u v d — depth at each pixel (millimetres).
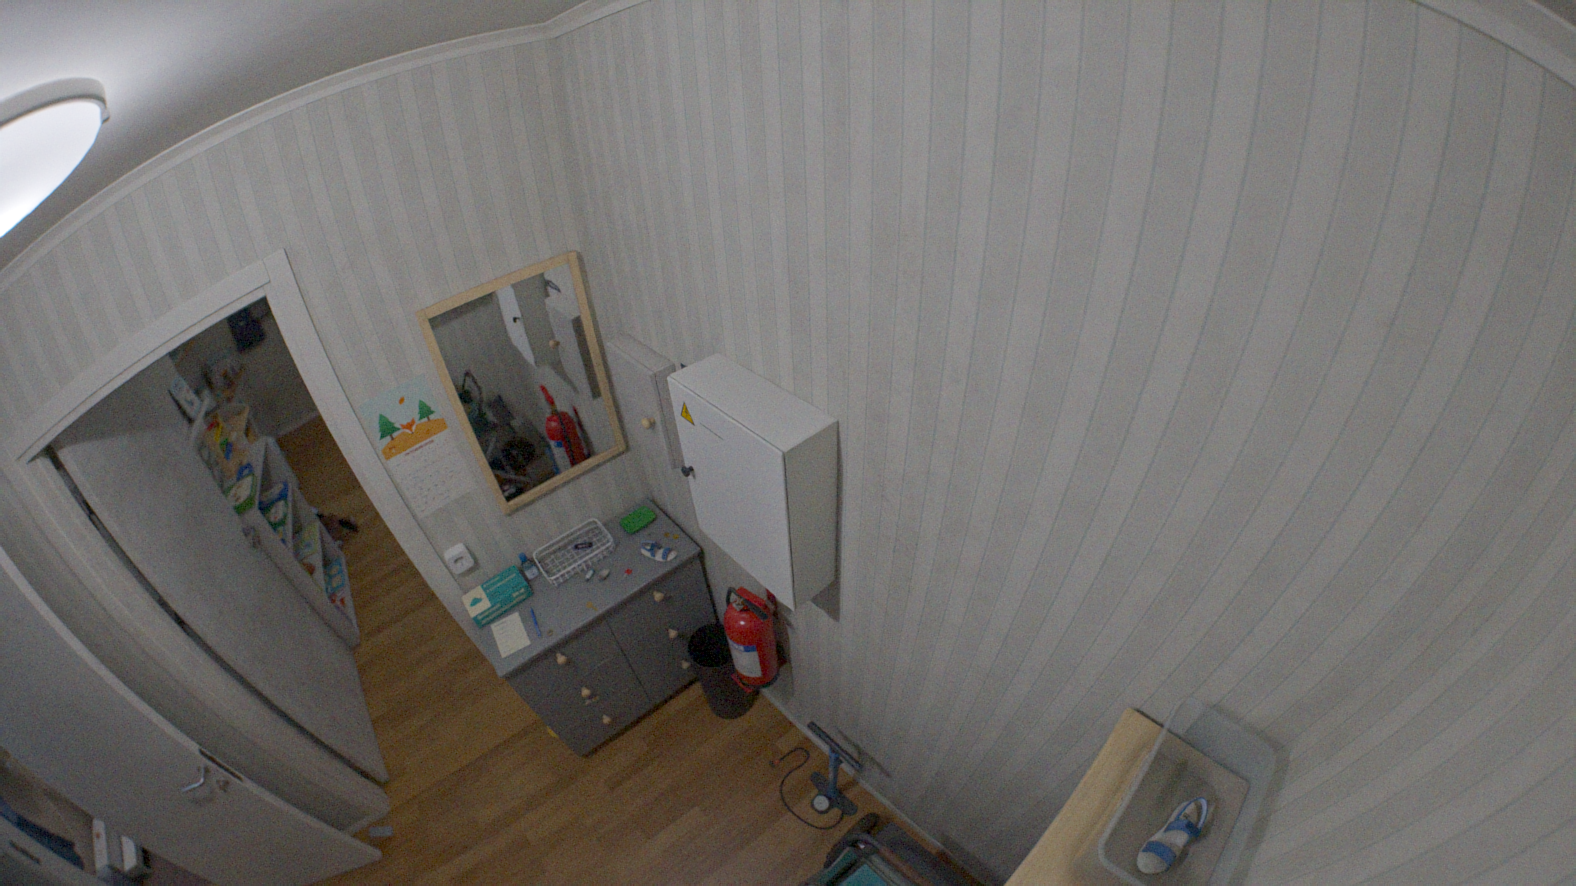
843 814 1833
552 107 1190
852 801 1874
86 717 500
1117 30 368
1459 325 238
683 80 843
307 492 3361
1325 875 256
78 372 512
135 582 787
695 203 994
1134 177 436
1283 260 360
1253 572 499
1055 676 840
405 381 1238
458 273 1229
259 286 846
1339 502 391
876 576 1126
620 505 1991
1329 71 245
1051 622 796
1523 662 148
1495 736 145
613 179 1192
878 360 833
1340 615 416
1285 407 411
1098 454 614
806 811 1849
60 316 433
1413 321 276
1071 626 766
